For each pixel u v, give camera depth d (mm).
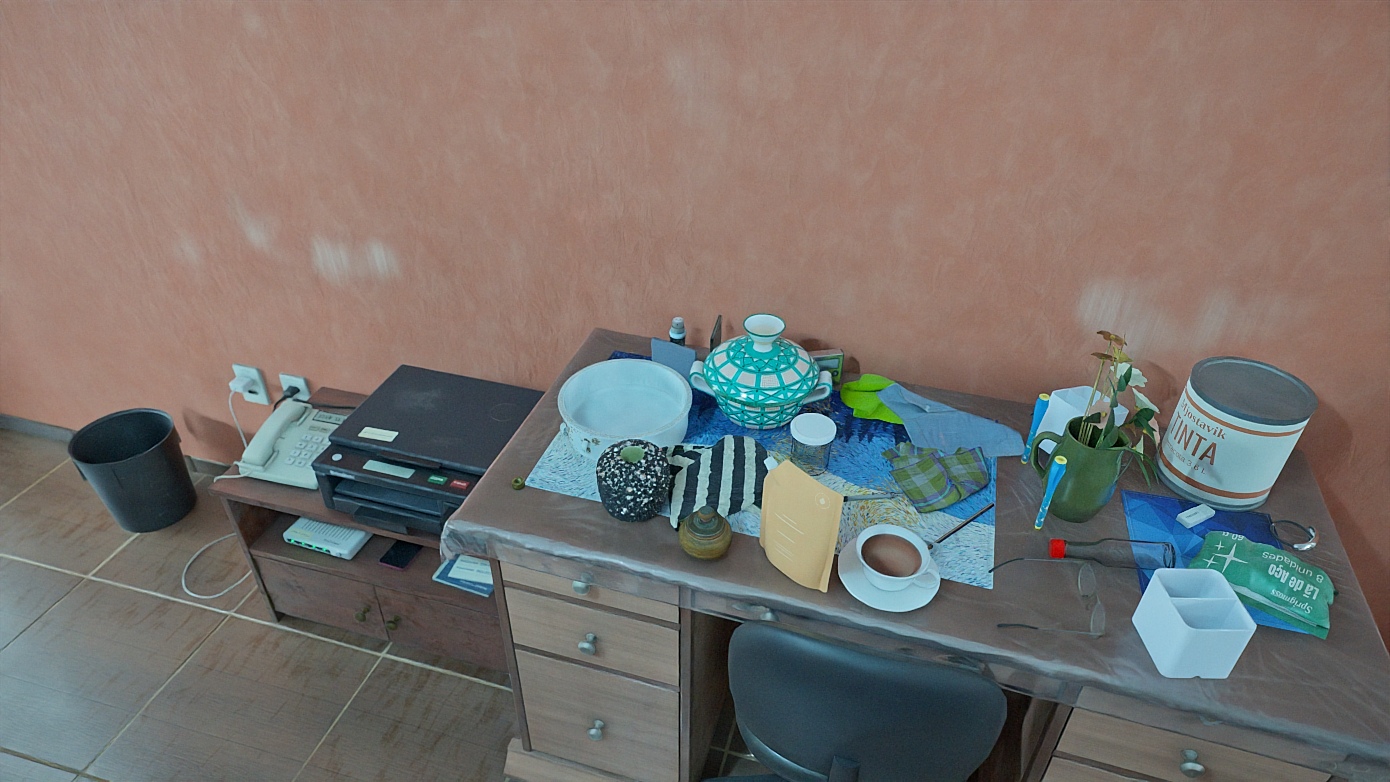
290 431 2014
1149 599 1217
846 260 1634
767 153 1559
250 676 2081
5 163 2130
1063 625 1257
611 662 1587
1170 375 1582
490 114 1675
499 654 2003
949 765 1240
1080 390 1557
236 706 2018
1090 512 1393
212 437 2532
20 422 2753
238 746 1940
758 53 1465
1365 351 1464
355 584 2007
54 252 2264
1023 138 1421
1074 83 1355
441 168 1778
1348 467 1588
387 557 2017
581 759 1816
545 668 1661
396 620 2028
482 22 1575
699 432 1595
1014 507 1449
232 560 2370
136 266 2208
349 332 2126
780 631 1171
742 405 1538
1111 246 1480
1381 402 1505
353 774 1888
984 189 1486
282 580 2086
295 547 2052
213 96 1841
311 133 1822
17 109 2019
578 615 1534
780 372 1519
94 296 2320
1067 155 1417
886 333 1698
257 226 2014
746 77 1493
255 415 2417
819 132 1511
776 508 1275
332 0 1637
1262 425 1349
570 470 1507
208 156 1937
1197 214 1414
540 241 1810
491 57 1608
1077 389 1551
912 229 1562
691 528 1323
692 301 1786
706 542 1316
